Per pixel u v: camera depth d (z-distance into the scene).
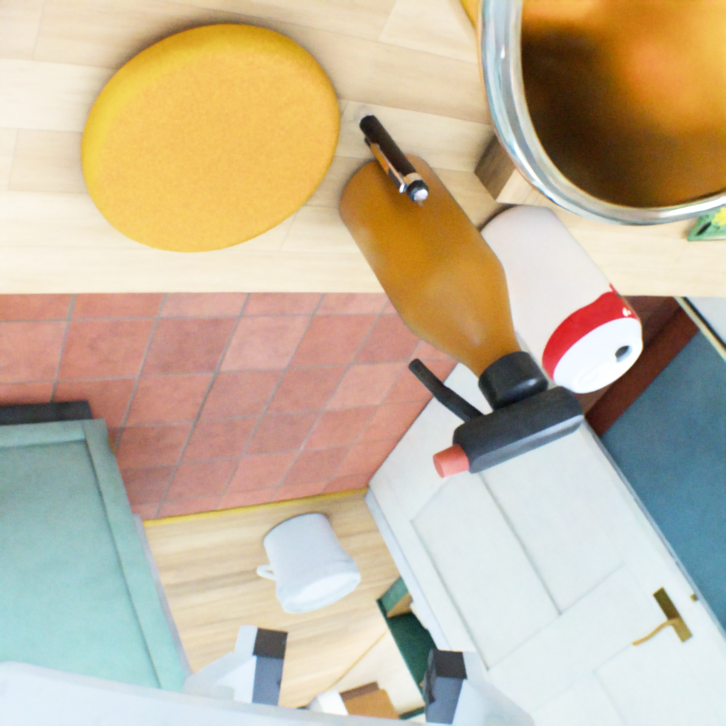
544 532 2.240
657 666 1.915
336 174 0.519
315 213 0.539
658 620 1.904
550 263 0.577
